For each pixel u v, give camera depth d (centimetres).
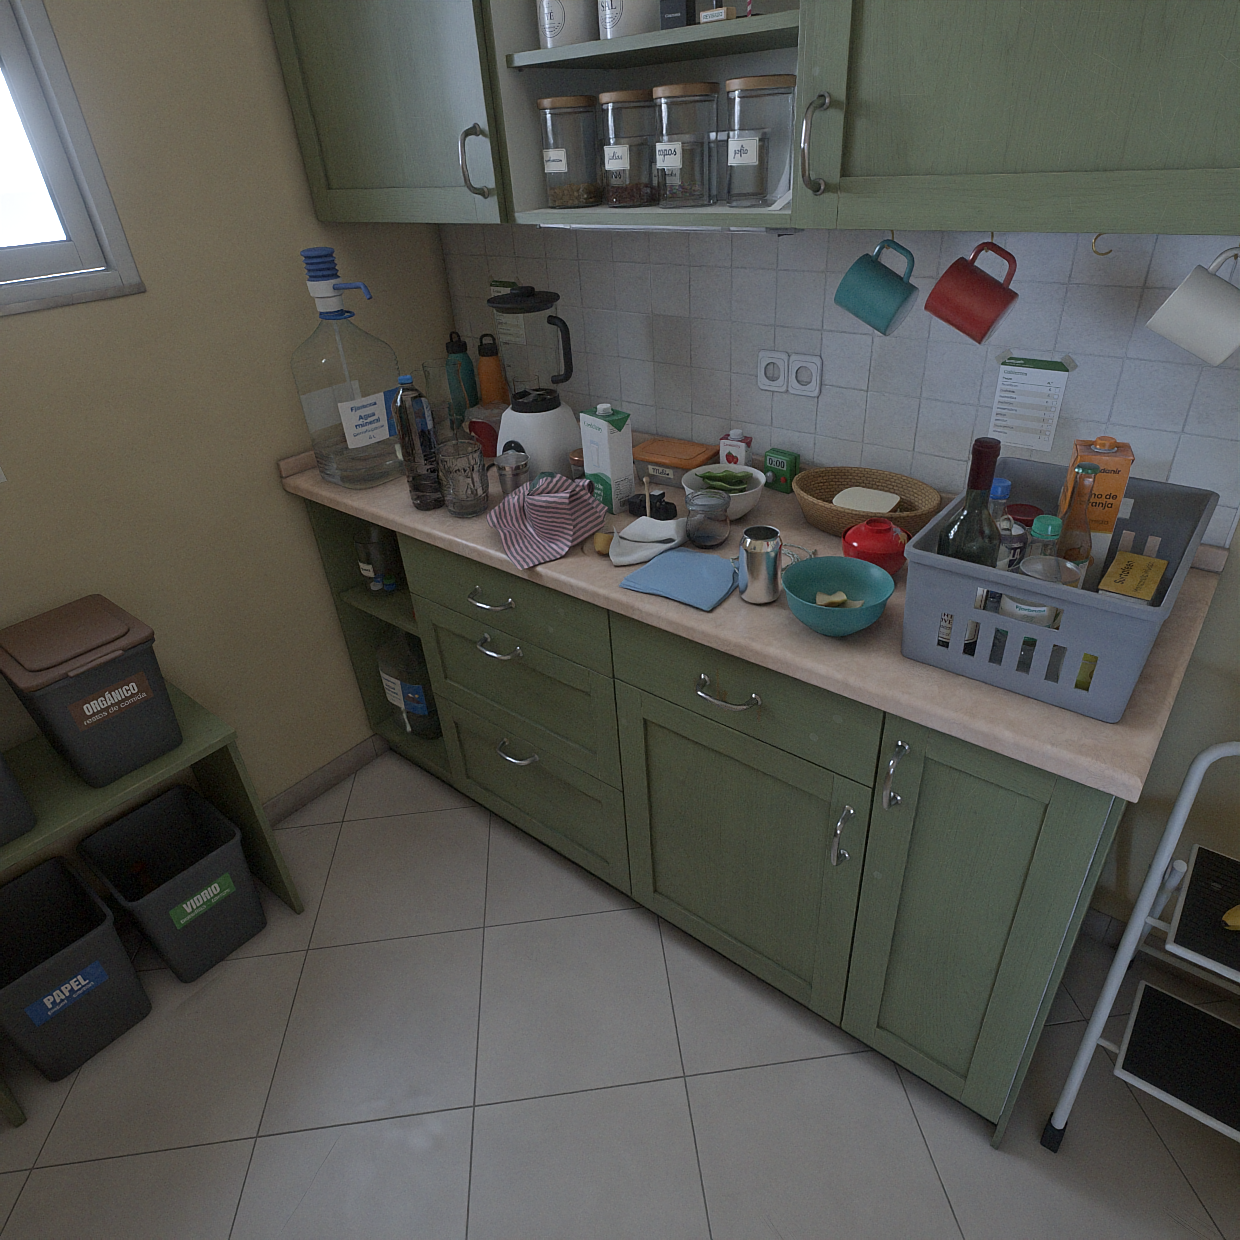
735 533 148.6
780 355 158.1
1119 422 126.7
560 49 125.4
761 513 155.5
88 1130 150.8
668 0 115.4
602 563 141.3
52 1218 138.5
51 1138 149.9
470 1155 143.2
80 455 156.1
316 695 215.5
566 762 168.9
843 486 154.6
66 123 140.1
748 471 156.7
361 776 231.6
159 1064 161.0
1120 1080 147.6
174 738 157.1
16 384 145.0
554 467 170.4
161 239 156.1
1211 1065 126.3
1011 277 107.2
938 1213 131.5
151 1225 136.7
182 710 169.0
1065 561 109.1
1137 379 122.6
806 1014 162.1
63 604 161.4
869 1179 136.3
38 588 157.1
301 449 191.5
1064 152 88.6
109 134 144.9
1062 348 127.2
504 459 167.3
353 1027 165.4
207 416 172.5
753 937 155.0
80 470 156.8
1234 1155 136.1
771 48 130.8
